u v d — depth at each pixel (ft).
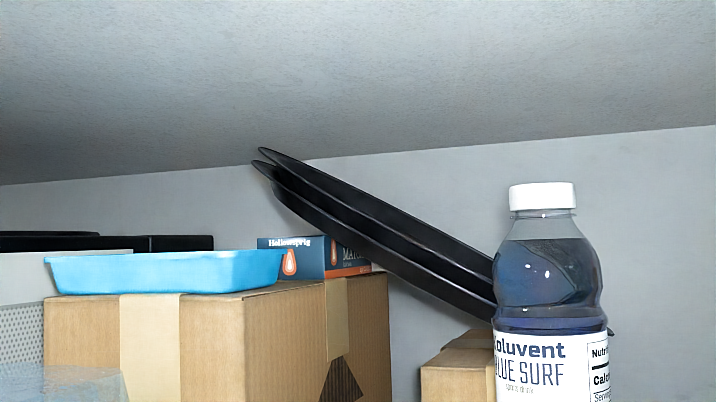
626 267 2.193
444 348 1.834
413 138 2.293
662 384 2.137
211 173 2.790
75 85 1.734
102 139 2.306
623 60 1.556
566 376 1.208
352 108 1.940
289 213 2.649
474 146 2.396
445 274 1.615
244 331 1.308
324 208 1.757
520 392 1.242
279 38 1.426
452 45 1.465
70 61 1.562
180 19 1.331
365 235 1.635
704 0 1.248
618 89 1.768
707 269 2.108
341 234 1.711
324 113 1.991
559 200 1.281
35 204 3.130
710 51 1.501
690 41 1.443
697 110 1.961
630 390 2.170
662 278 2.153
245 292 1.422
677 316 2.131
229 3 1.260
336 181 2.140
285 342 1.469
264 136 2.265
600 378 1.231
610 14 1.308
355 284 1.920
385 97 1.836
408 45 1.465
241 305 1.310
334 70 1.623
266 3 1.260
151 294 1.387
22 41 1.442
